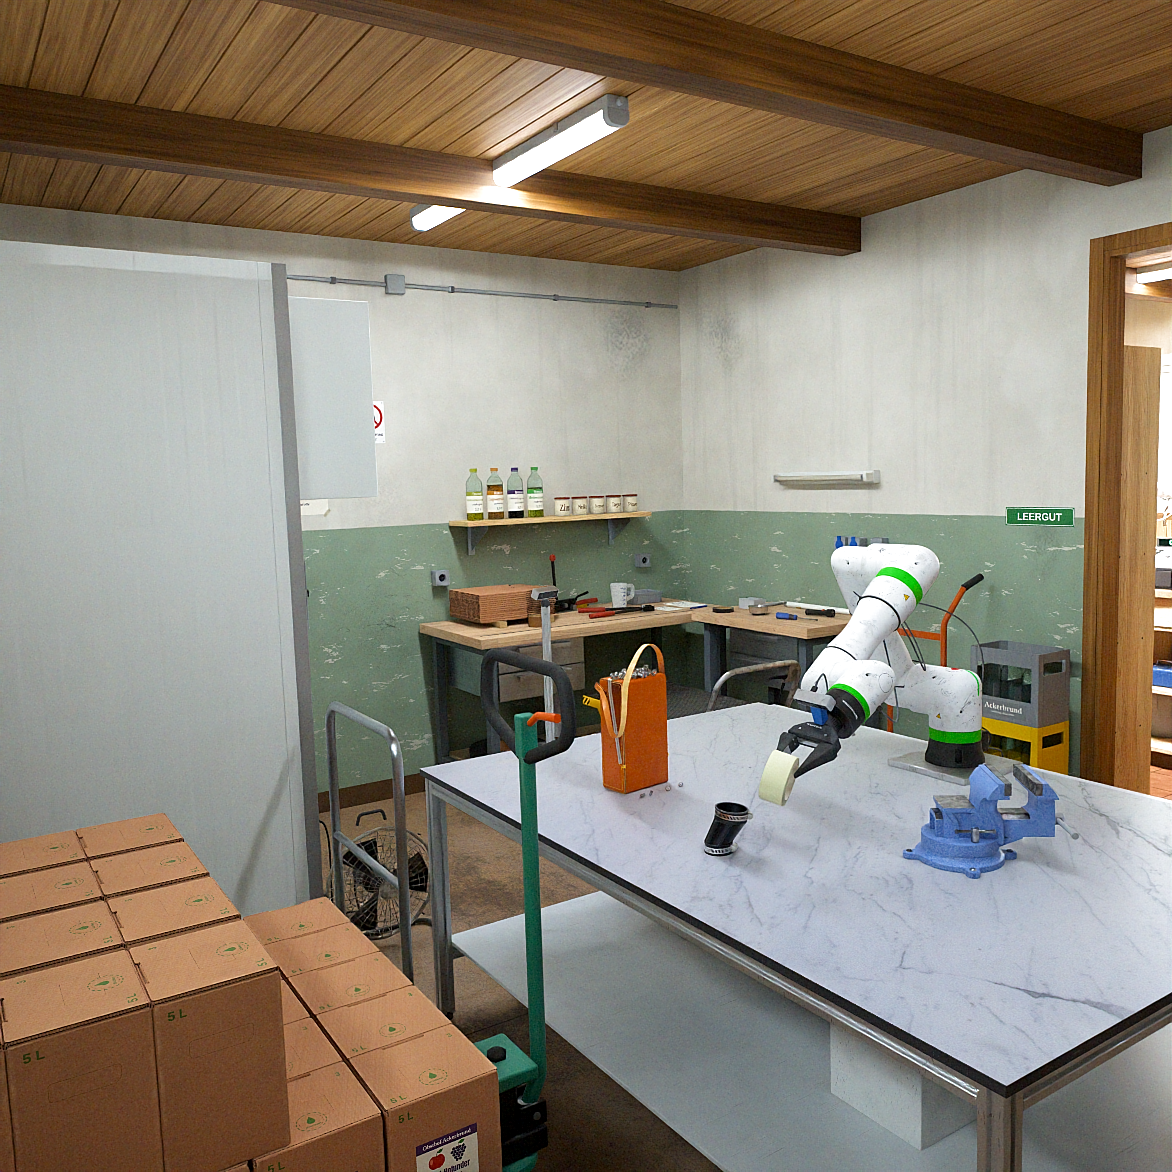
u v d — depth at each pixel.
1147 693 4.188
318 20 2.526
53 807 2.731
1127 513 4.017
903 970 1.682
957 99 3.074
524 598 4.941
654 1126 2.480
